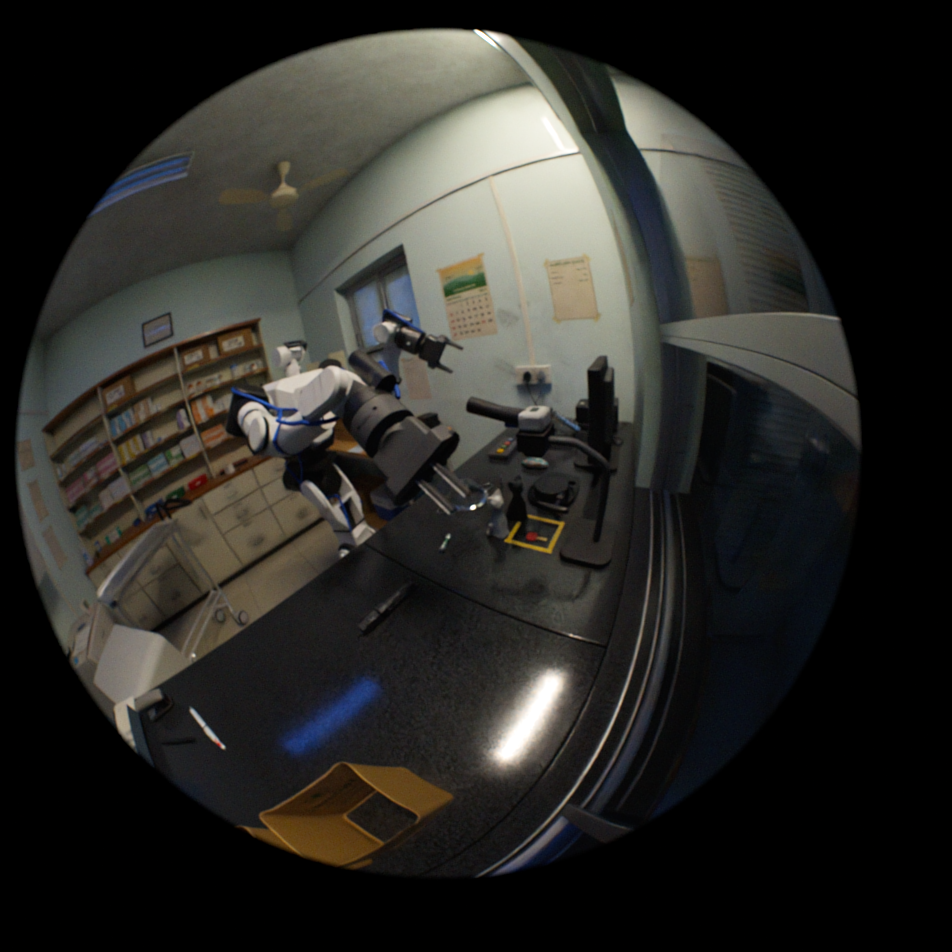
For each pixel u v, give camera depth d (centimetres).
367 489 212.4
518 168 68.6
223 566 161.0
